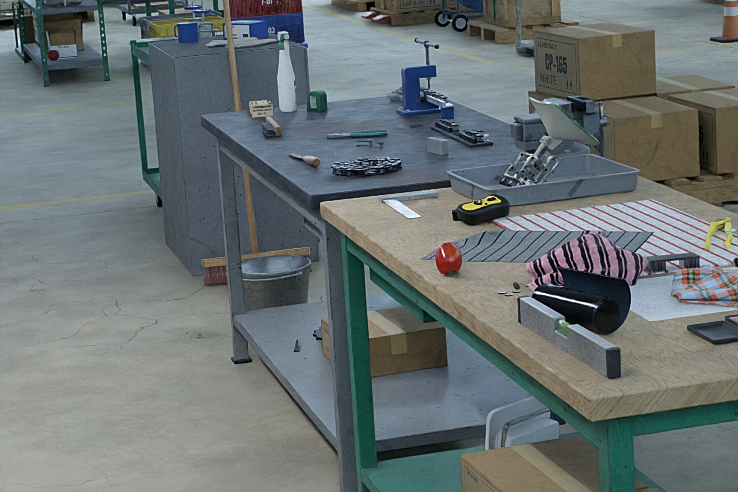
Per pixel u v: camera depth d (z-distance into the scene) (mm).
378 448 4929
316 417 5166
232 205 6237
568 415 3150
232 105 7574
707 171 8451
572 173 4737
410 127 5669
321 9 19013
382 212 4439
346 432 4895
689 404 2962
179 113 7524
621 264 3592
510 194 4391
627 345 3193
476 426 4990
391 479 4617
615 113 8328
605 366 3014
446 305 3631
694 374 3004
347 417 4887
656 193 4453
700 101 8513
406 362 5515
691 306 3416
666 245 3895
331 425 5069
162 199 8270
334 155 5268
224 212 6236
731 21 14222
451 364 5570
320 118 5973
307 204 4756
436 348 5537
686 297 3436
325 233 4776
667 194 4433
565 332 3194
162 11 16863
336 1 19371
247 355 6353
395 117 5892
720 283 3478
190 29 7978
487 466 4307
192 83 7514
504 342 3301
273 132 5657
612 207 4308
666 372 3025
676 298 3479
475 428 4991
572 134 4531
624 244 3923
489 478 4228
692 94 8739
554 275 3583
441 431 4967
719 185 8327
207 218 7639
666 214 4195
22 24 15842
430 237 4134
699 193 8309
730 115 8321
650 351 3148
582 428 3091
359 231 4256
